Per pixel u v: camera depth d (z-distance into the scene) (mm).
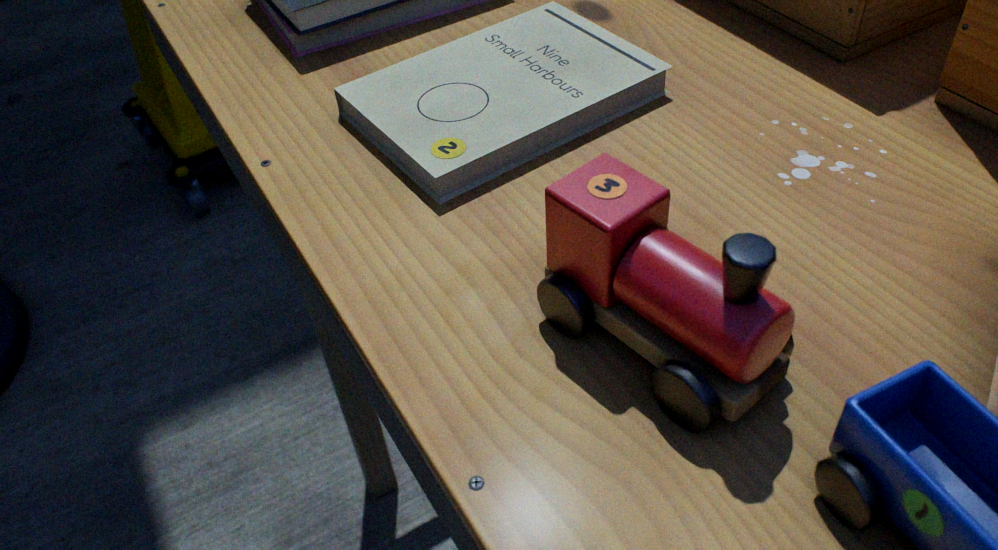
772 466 345
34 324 1476
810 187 476
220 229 1640
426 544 1124
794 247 441
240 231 1632
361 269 448
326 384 1337
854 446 313
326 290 438
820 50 586
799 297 414
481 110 519
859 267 427
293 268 521
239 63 621
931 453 324
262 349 1401
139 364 1392
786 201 469
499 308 421
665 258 348
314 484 1203
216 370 1373
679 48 600
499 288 431
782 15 604
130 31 1661
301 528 1152
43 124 1964
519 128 502
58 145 1895
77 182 1785
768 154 502
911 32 594
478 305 423
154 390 1349
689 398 344
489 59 565
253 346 1407
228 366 1377
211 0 704
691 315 335
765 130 520
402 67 563
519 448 359
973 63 497
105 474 1236
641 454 353
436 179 478
